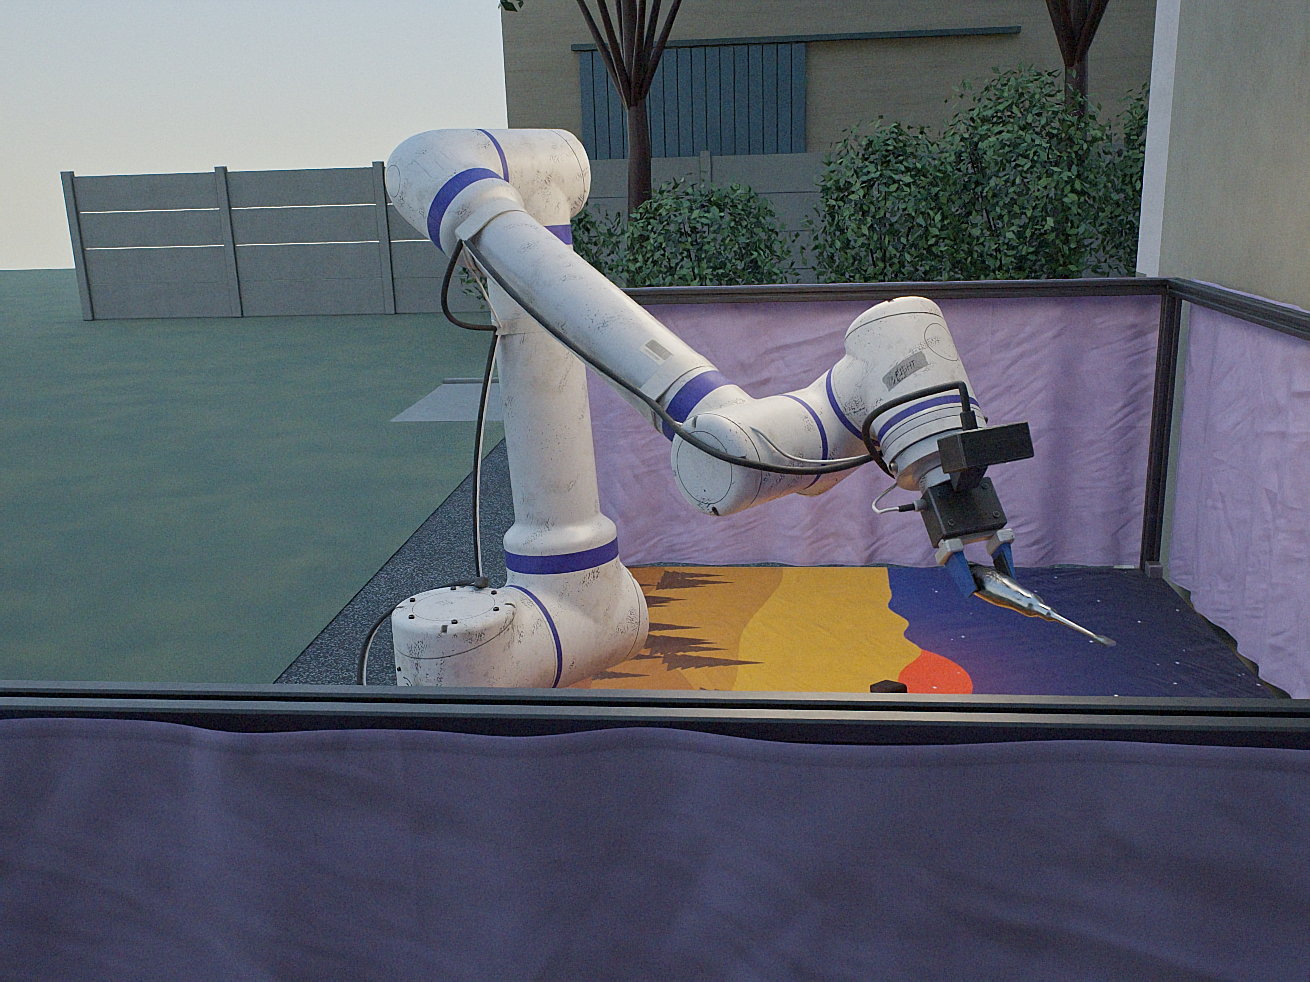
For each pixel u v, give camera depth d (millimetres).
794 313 2361
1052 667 1956
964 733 500
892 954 505
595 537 1549
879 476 2440
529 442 1524
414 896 529
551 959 526
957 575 1050
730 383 1151
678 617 2224
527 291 1261
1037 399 2347
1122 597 2256
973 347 2342
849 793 487
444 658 1413
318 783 516
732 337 2382
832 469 1090
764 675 1960
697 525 2501
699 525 2499
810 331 2361
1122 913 498
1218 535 2093
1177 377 2406
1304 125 1839
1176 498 2308
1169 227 2447
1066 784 486
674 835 515
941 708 518
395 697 543
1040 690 1873
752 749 491
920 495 2420
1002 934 504
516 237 1281
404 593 4852
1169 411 2292
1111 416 2350
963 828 490
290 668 4142
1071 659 1985
